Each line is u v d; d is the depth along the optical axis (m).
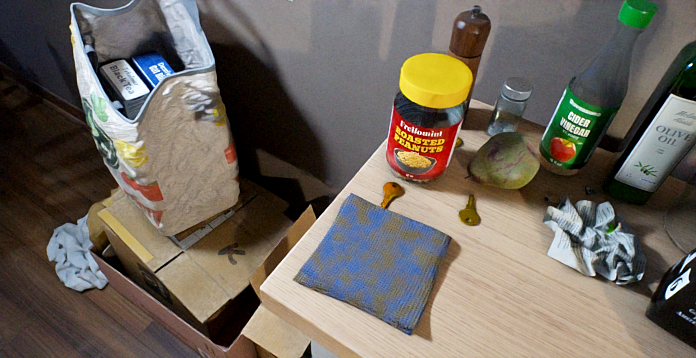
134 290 1.266
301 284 0.499
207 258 1.148
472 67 0.608
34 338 1.334
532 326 0.471
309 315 0.475
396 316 0.467
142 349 1.324
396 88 0.894
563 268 0.519
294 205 1.408
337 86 0.982
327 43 0.923
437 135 0.531
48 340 1.332
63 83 1.865
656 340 0.461
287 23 0.952
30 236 1.583
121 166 0.949
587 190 0.597
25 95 2.124
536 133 0.678
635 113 0.664
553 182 0.611
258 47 1.050
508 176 0.555
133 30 1.040
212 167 1.044
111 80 1.018
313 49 0.955
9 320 1.370
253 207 1.259
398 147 0.568
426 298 0.486
